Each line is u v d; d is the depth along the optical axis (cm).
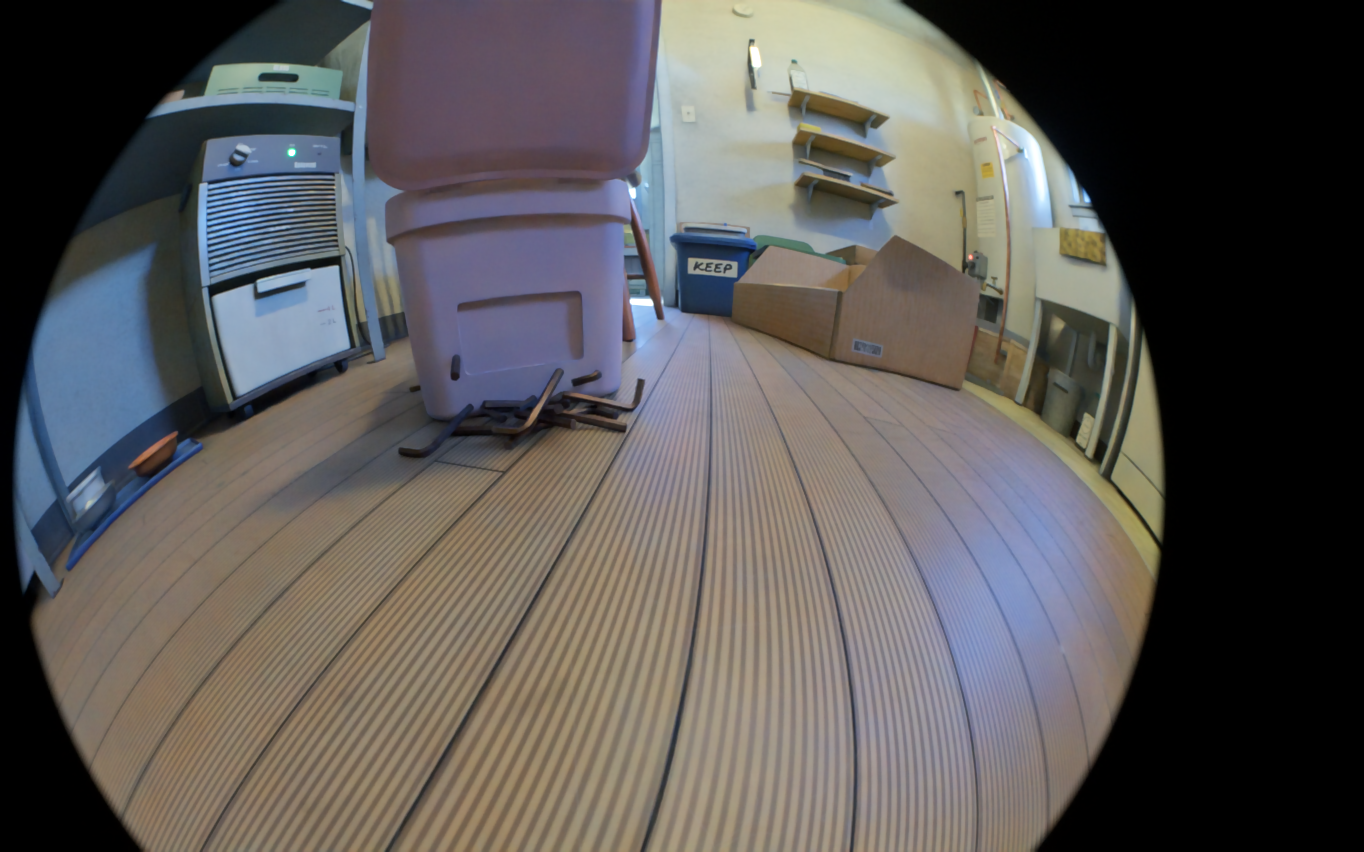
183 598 9.1
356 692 7.9
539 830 5.2
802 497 16.1
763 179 112.0
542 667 9.3
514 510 16.1
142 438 28.8
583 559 13.3
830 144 78.6
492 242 19.7
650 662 9.4
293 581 11.6
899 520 13.7
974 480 16.5
